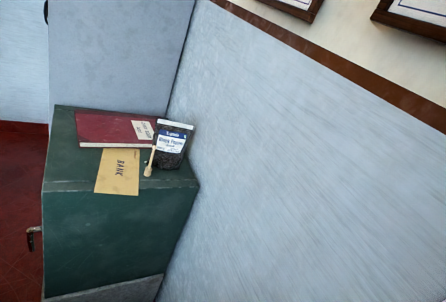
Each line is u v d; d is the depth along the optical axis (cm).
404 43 33.6
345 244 39.6
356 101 39.0
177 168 84.4
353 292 38.2
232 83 69.5
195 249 85.1
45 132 197.5
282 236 51.1
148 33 92.4
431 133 30.7
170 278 104.0
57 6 77.6
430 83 31.0
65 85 92.1
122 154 80.8
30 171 165.9
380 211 35.3
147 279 104.1
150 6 87.4
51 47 83.4
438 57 30.4
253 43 62.1
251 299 58.7
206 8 85.3
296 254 47.9
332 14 43.2
